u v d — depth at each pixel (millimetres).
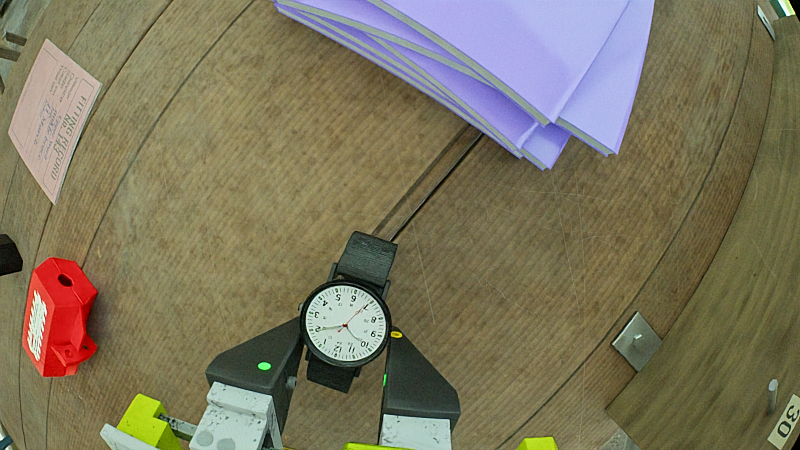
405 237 192
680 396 147
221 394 105
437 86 150
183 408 203
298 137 189
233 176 191
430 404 111
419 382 123
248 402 105
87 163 192
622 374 197
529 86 123
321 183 191
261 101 188
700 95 182
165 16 183
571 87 123
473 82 141
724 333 143
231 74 187
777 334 99
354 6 130
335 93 187
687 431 125
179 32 184
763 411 80
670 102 183
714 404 119
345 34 155
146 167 191
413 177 190
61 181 190
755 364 106
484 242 192
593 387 198
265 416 103
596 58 130
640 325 191
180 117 189
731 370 122
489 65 123
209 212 193
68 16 182
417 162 189
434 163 189
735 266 162
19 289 201
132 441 83
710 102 182
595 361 197
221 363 114
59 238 196
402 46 140
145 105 188
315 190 191
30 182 193
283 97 187
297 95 187
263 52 185
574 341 196
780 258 122
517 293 194
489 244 192
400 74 182
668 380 165
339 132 189
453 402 113
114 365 203
